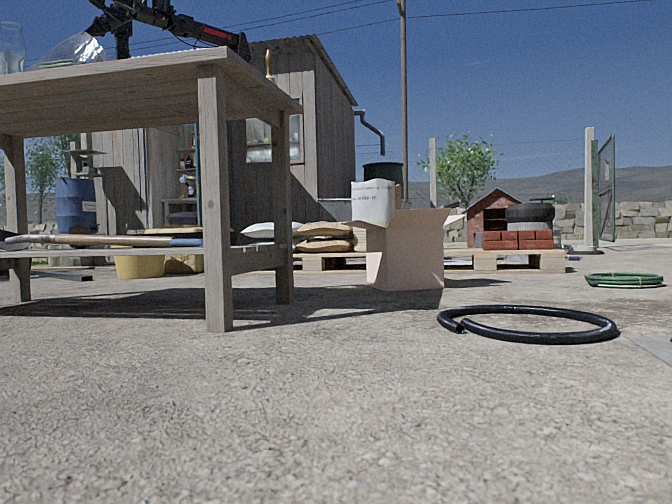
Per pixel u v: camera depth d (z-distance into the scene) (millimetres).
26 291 2394
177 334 1467
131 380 1001
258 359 1144
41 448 683
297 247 3747
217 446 674
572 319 1539
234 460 631
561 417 745
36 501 544
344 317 1687
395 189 3900
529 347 1190
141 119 2103
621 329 1370
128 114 2013
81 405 857
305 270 3575
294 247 3681
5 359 1210
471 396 850
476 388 892
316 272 3556
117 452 664
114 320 1753
